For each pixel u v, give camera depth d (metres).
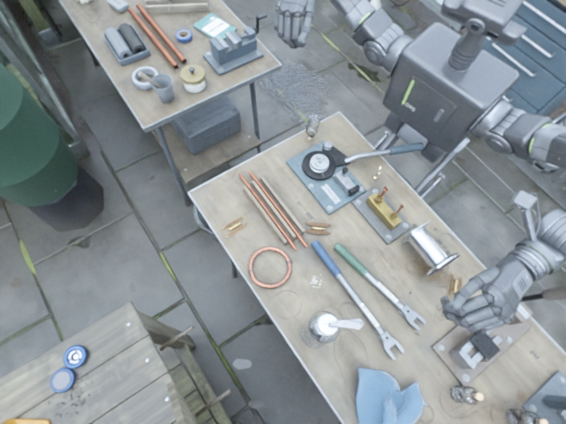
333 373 0.868
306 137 1.159
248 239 1.004
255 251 0.991
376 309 0.937
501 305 0.511
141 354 0.868
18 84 1.255
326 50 2.546
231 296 1.789
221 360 1.664
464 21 0.739
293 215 1.041
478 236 1.983
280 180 1.088
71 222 1.831
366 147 1.153
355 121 2.285
